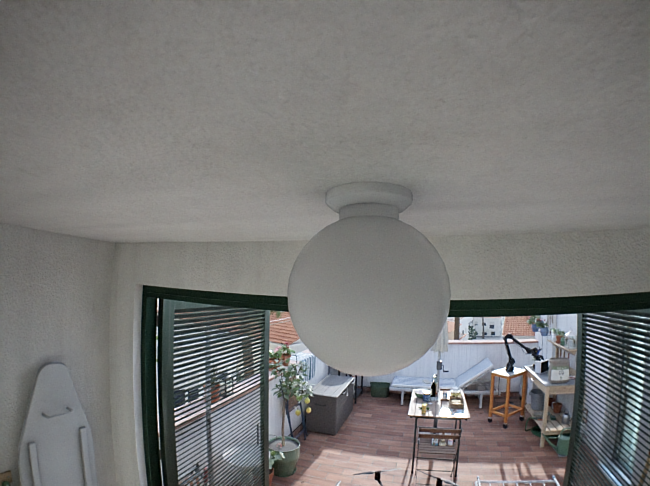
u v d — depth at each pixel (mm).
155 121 233
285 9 130
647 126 190
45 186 399
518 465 2703
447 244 801
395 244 343
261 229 764
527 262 724
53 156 289
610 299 661
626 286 621
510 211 511
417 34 142
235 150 297
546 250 712
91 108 204
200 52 157
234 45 154
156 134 256
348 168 343
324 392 4062
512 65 156
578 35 122
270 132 260
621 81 148
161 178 379
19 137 235
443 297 346
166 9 123
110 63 157
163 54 156
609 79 149
